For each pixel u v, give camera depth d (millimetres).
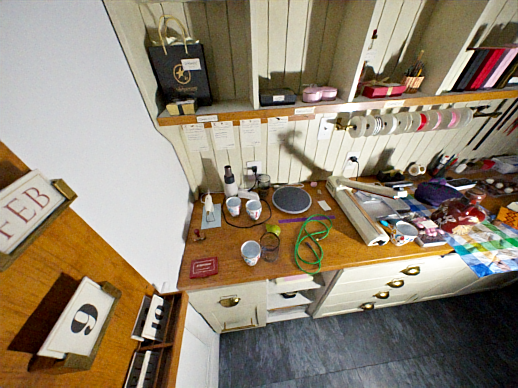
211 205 881
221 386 1086
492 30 719
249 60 607
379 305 1234
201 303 800
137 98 543
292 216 918
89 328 256
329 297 967
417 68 671
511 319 1280
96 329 267
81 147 331
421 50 710
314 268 705
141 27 569
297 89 775
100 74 399
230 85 734
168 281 618
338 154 1025
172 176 754
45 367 212
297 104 663
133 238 454
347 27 614
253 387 1078
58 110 295
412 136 1007
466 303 1366
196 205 1010
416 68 695
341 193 947
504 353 1147
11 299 204
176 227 739
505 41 750
